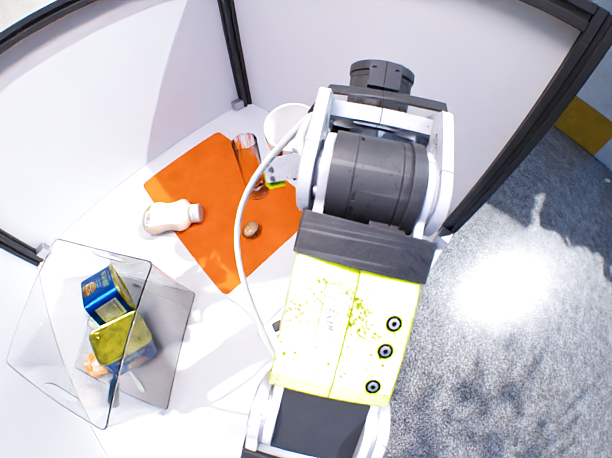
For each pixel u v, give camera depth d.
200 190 0.696
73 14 0.324
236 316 0.517
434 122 0.130
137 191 0.708
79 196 0.621
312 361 0.112
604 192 1.681
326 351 0.111
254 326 0.507
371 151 0.113
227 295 0.542
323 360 0.111
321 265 0.117
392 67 0.149
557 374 0.932
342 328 0.112
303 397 0.113
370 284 0.114
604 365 0.887
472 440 0.834
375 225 0.123
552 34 0.198
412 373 1.047
